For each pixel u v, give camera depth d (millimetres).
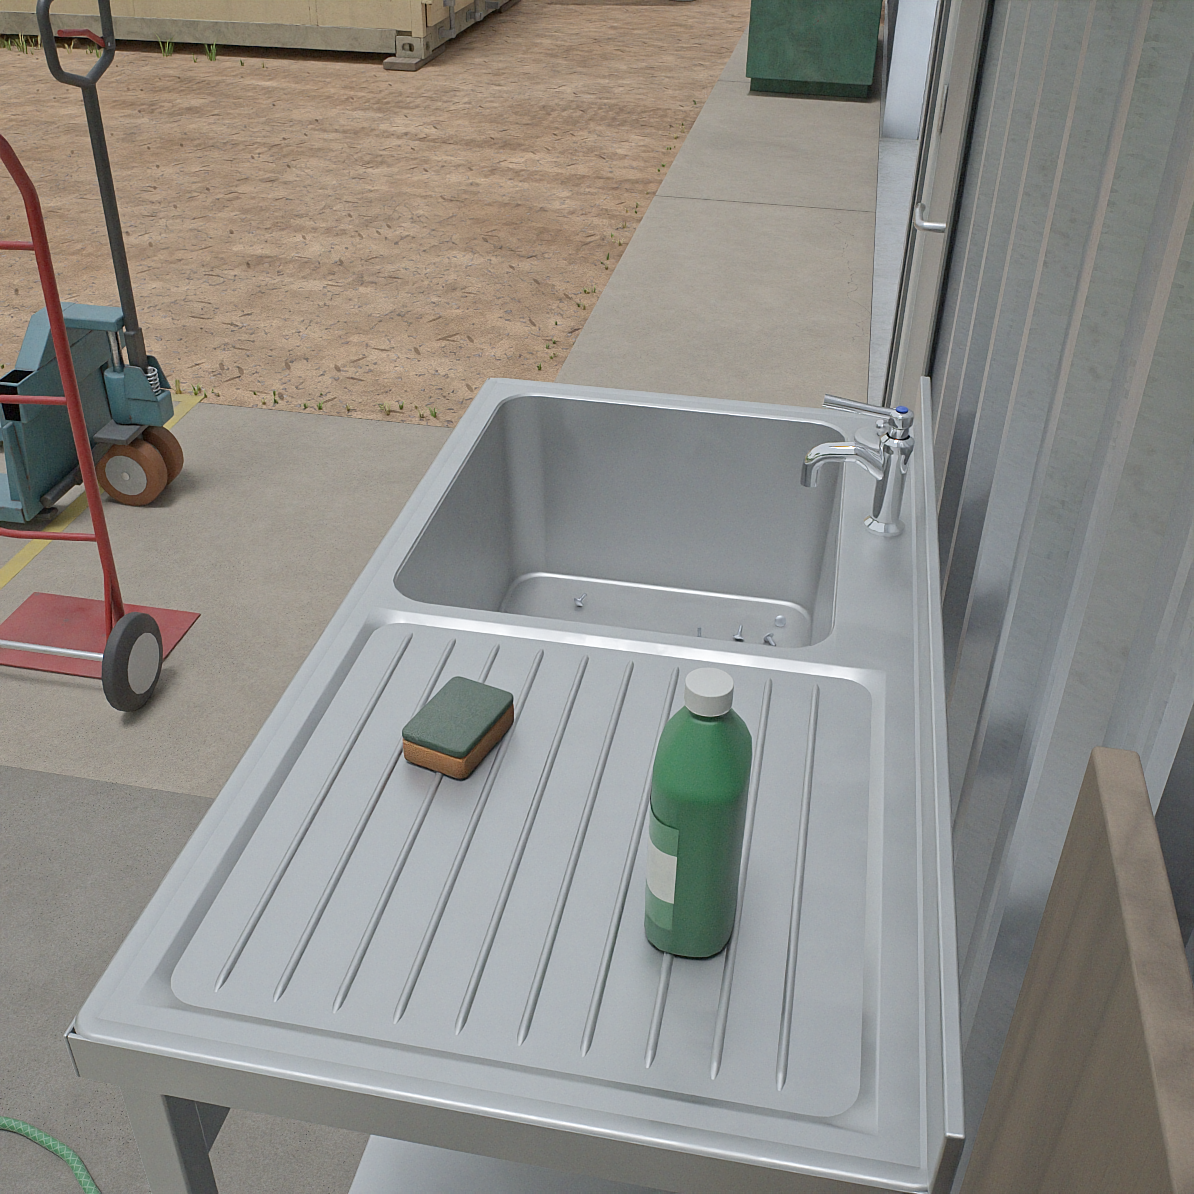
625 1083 878
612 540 1880
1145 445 696
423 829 1080
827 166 6118
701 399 1775
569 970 959
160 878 2244
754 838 1078
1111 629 755
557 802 1111
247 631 2873
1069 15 1147
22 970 2071
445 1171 1576
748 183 5856
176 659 2782
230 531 3231
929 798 1052
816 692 1241
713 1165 833
